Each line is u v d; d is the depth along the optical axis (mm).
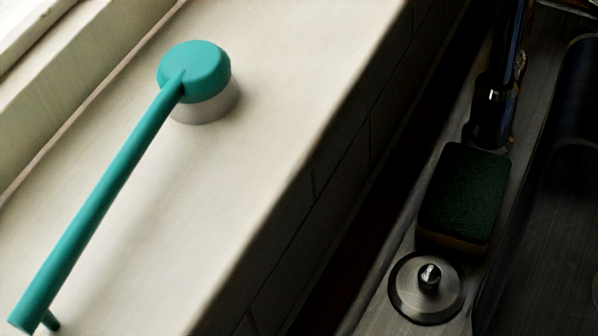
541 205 717
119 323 329
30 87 392
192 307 327
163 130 409
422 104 630
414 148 598
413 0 458
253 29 454
